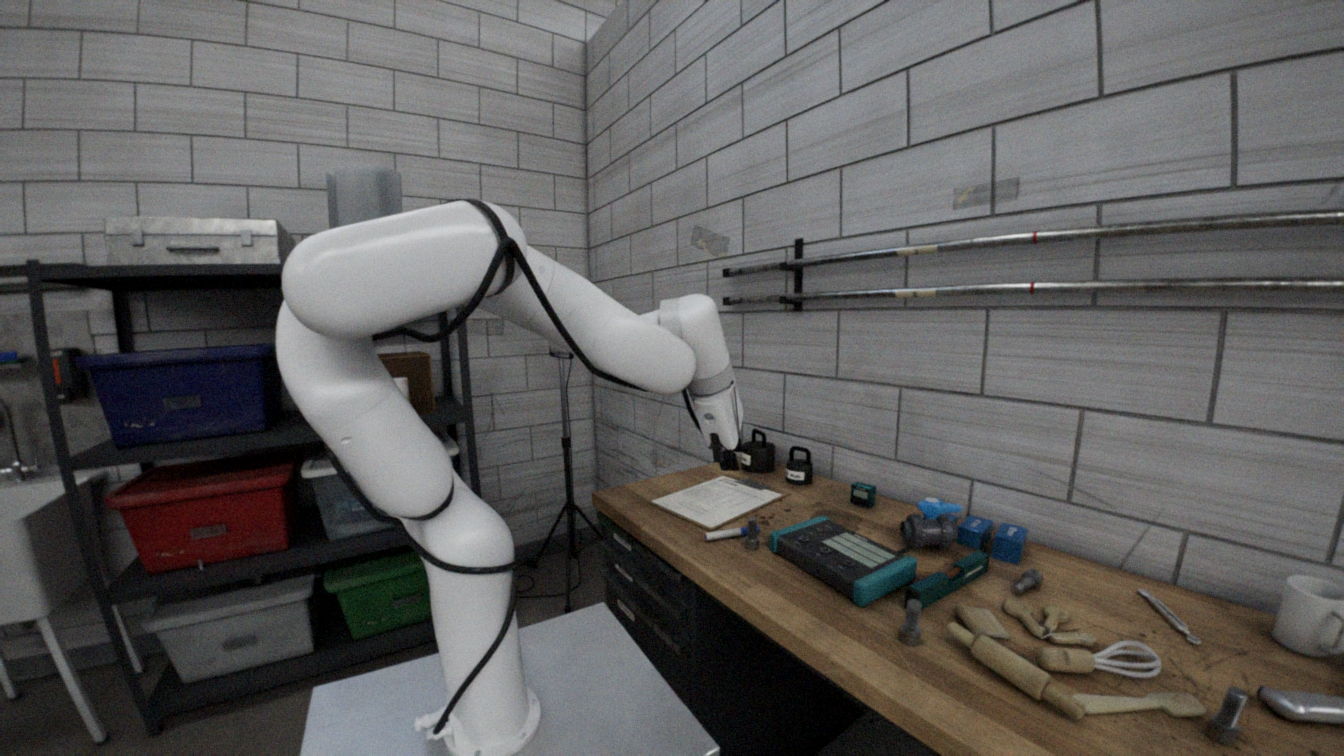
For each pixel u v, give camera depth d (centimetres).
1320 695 37.7
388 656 171.9
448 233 34.3
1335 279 46.8
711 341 60.7
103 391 112.4
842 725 120.8
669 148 182.8
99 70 124.5
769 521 104.3
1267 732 37.6
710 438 70.3
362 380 38.0
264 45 156.0
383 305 32.4
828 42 116.3
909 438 111.9
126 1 124.5
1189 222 60.5
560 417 259.3
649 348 50.6
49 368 98.3
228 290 163.1
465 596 45.3
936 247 96.3
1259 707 41.0
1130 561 74.7
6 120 108.8
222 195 157.1
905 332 110.0
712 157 161.8
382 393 39.3
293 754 122.2
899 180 106.2
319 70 169.6
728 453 73.2
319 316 30.0
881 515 105.4
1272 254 55.0
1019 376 89.5
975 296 95.2
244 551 141.0
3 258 115.7
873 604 71.2
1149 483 71.9
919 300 106.1
